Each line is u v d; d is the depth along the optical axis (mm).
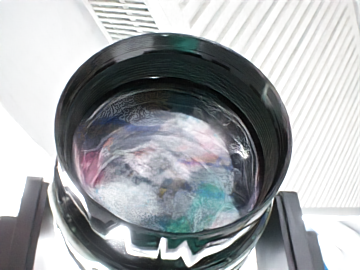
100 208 117
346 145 1361
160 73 158
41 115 782
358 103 1380
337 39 1177
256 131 153
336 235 450
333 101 1220
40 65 760
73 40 799
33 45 741
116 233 122
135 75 156
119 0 720
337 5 1146
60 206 143
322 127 1212
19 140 603
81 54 818
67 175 120
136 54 149
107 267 138
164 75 159
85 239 139
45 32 753
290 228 148
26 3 714
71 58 804
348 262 502
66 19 778
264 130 148
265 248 164
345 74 1249
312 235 158
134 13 736
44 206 145
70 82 133
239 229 123
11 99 732
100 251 138
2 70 708
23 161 614
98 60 141
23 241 134
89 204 118
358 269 481
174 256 126
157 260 129
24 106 753
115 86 154
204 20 759
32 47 741
